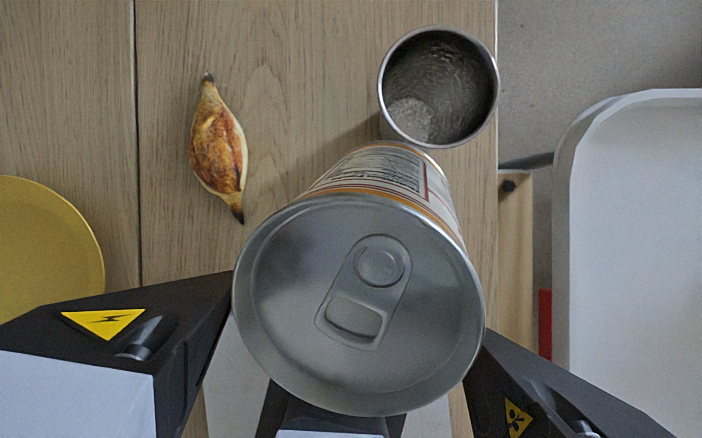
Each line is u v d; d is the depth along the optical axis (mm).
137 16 339
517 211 752
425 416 335
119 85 340
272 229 102
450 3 347
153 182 343
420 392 110
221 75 342
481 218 352
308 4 343
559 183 343
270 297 111
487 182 351
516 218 752
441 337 104
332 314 109
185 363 79
